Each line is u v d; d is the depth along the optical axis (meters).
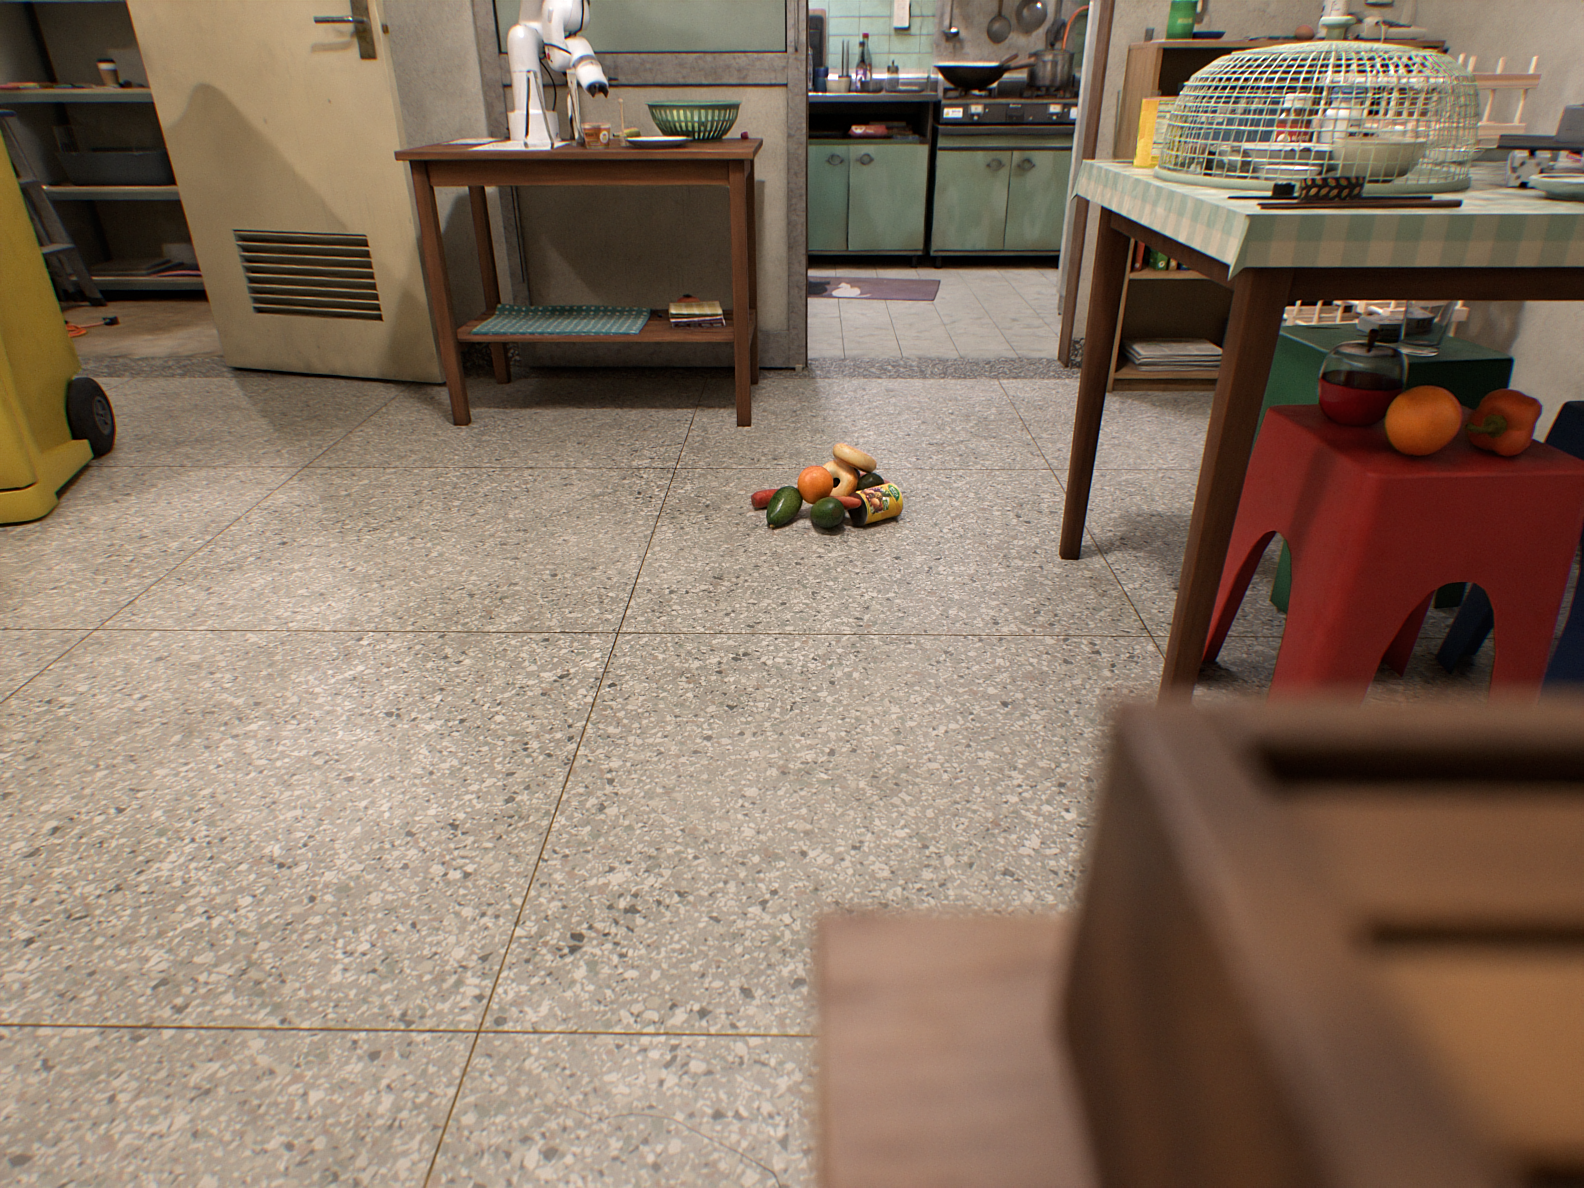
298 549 2.097
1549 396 2.281
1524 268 1.147
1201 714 0.130
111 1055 1.016
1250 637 1.757
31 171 4.043
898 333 3.807
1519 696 0.133
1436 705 0.131
